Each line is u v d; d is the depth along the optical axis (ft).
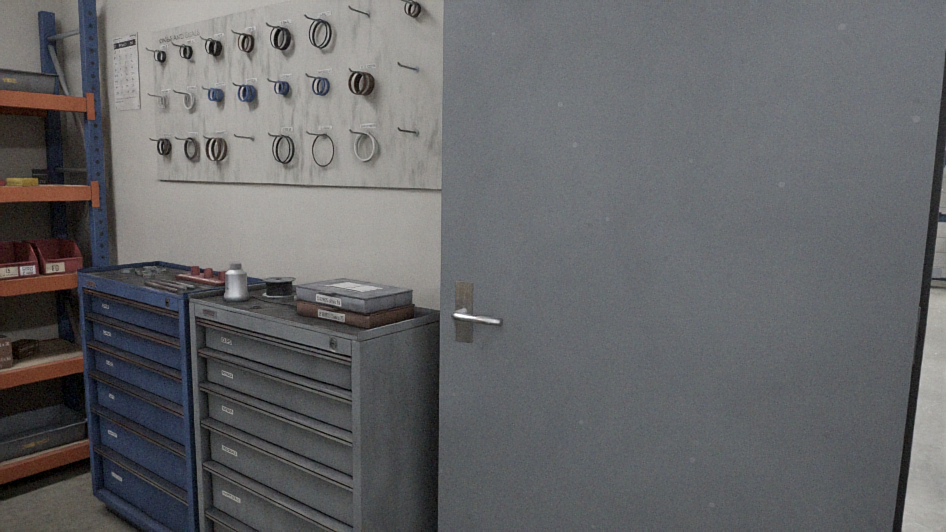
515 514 4.871
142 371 7.178
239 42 7.068
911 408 3.838
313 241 6.706
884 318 3.596
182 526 6.994
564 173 4.395
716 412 4.089
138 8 8.317
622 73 4.137
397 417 5.308
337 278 6.543
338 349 5.038
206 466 6.402
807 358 3.806
